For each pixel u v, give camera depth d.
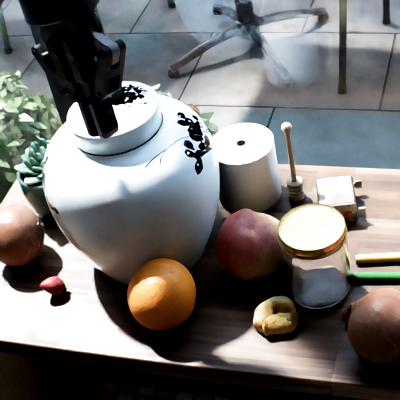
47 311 1.035
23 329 1.020
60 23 0.826
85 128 0.937
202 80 2.707
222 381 0.938
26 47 3.074
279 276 1.010
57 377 1.333
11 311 1.045
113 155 0.936
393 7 2.835
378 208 1.064
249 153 1.056
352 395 0.892
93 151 0.939
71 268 1.083
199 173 0.953
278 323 0.936
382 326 0.844
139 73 2.803
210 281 1.024
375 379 0.879
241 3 2.681
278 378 0.907
